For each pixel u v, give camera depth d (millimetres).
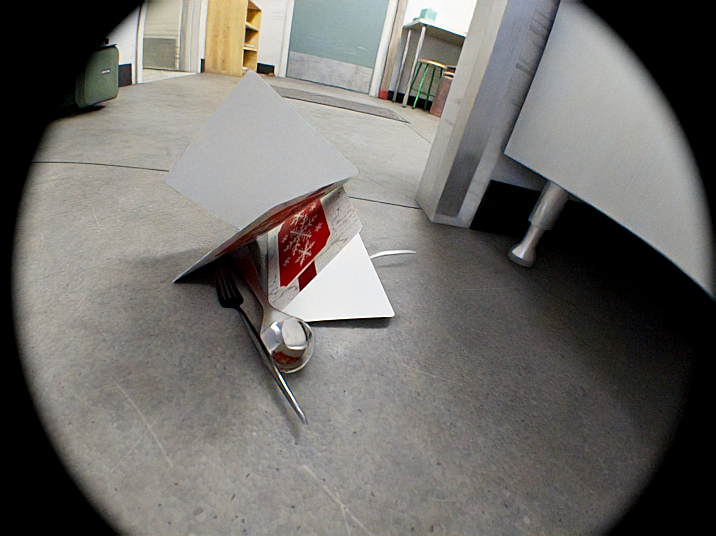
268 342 261
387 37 2877
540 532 180
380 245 459
